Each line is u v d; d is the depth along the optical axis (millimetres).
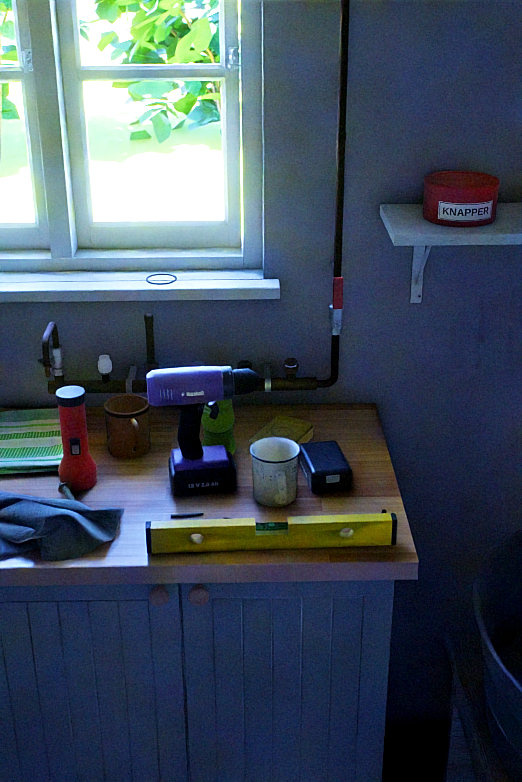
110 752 1792
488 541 2251
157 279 1979
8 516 1661
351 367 2063
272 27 1779
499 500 2205
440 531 2237
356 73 1814
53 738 1776
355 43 1792
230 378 1704
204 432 1869
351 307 2007
